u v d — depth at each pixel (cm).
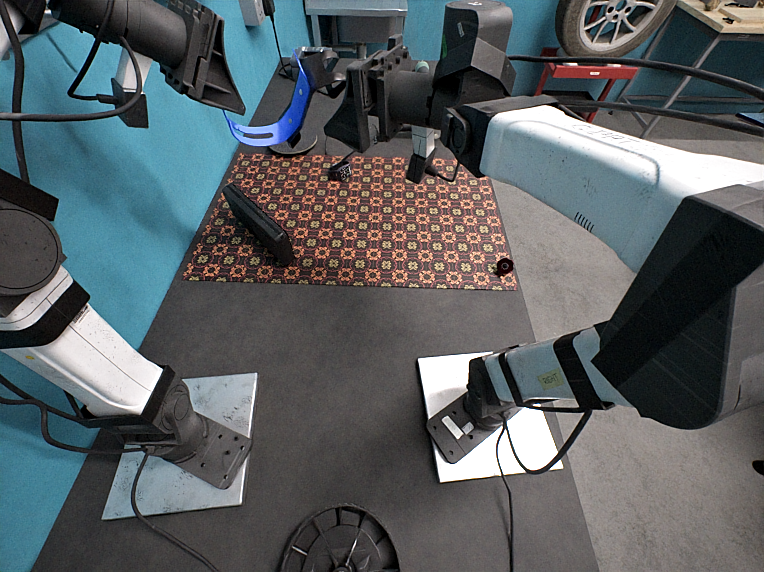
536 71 261.3
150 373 36.3
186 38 36.1
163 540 42.6
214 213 78.1
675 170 16.3
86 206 48.2
